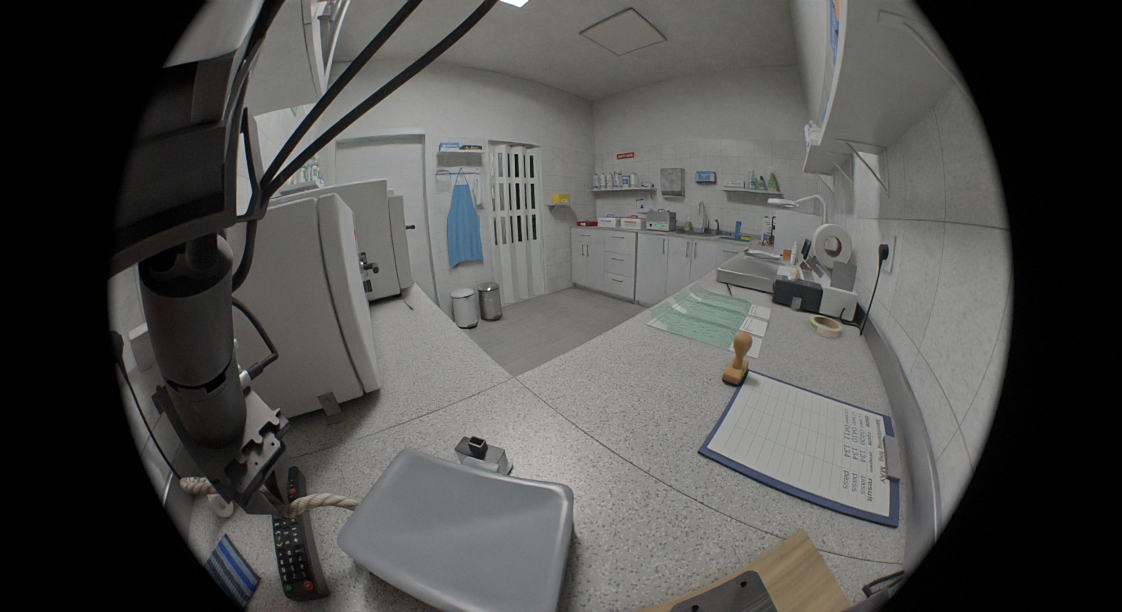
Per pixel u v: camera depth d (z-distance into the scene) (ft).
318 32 0.633
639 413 0.986
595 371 1.308
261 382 0.570
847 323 1.340
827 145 1.247
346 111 4.895
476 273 9.317
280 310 0.648
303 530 0.255
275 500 0.210
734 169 7.464
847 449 0.446
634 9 4.098
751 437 0.717
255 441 0.187
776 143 5.957
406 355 1.443
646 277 9.382
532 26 5.063
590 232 11.006
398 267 2.471
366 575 0.253
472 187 8.491
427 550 0.315
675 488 0.617
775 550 0.264
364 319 1.205
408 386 1.151
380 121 5.760
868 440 0.409
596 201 12.802
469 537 0.372
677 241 8.115
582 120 11.105
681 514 0.520
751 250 4.747
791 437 0.642
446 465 0.565
